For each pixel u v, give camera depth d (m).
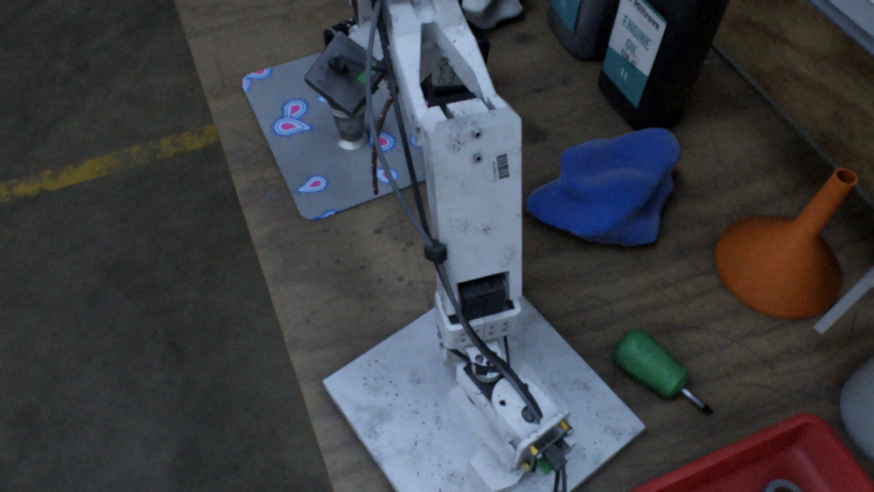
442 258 0.411
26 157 1.841
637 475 0.525
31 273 1.630
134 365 1.495
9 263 1.647
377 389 0.550
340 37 0.470
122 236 1.692
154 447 1.392
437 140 0.369
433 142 0.369
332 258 0.639
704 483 0.515
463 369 0.498
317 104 0.752
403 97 0.420
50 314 1.567
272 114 0.743
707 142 0.723
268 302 1.584
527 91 0.767
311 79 0.470
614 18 0.703
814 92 0.677
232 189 1.777
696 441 0.540
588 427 0.532
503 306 0.458
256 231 0.657
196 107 1.948
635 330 0.559
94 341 1.528
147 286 1.609
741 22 0.738
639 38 0.664
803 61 0.678
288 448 1.390
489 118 0.373
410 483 0.508
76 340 1.529
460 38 0.422
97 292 1.600
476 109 0.376
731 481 0.520
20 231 1.701
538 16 0.843
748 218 0.646
